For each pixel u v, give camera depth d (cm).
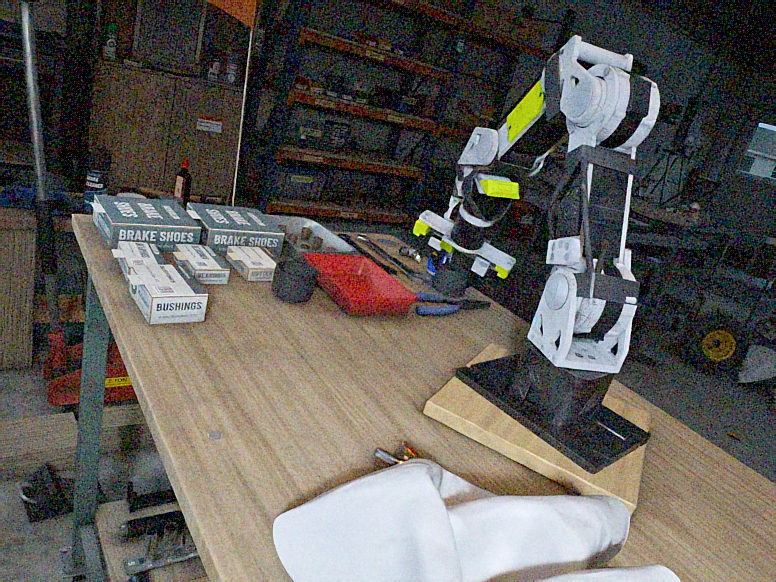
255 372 56.3
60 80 278.3
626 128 55.9
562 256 57.1
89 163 161.6
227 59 376.0
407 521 29.3
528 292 256.4
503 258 87.0
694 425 260.8
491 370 64.7
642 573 26.8
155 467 150.9
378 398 57.8
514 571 32.4
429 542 27.9
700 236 353.8
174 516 103.4
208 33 362.6
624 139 57.1
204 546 36.2
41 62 263.0
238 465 43.5
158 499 108.4
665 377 308.1
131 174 346.4
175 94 340.1
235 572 34.6
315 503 33.2
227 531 37.4
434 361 68.9
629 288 54.7
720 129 769.9
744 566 47.4
